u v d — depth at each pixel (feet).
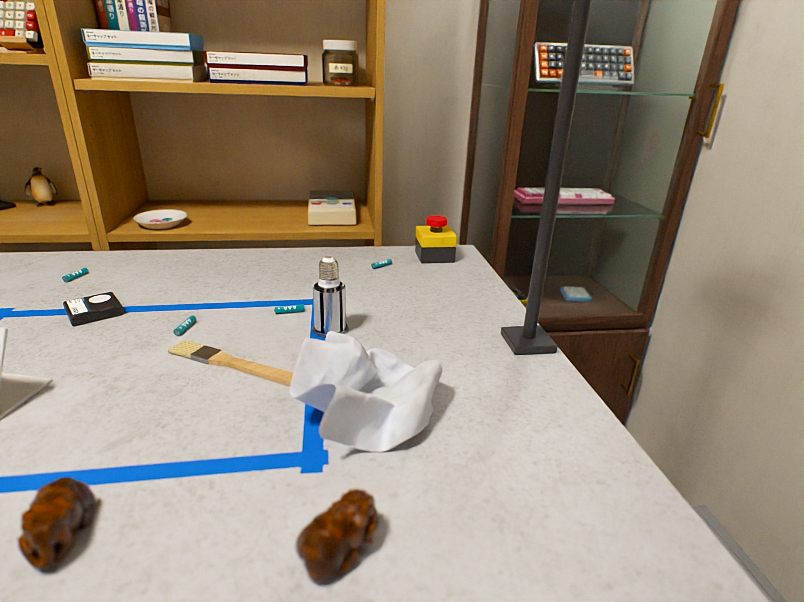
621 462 1.616
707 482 3.762
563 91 1.823
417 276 2.970
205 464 1.543
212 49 3.923
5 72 3.798
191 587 1.186
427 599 1.179
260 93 3.254
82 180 3.312
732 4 3.288
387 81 4.223
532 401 1.895
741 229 3.384
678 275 4.010
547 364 2.136
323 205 3.858
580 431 1.747
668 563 1.288
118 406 1.782
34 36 3.222
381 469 1.551
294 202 4.433
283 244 4.670
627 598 1.199
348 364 1.787
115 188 3.657
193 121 4.122
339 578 1.219
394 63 4.171
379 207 3.670
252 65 3.244
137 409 1.771
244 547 1.287
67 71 3.040
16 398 1.782
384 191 4.618
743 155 3.351
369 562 1.261
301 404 1.829
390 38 4.088
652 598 1.201
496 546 1.316
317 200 4.004
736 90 3.392
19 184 4.140
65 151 4.084
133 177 4.002
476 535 1.345
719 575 1.263
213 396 1.854
